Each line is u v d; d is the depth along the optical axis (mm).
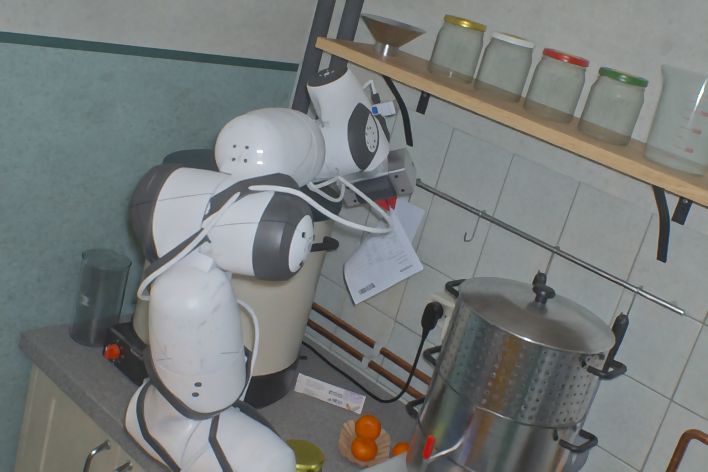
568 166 1700
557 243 1721
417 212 1632
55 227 1819
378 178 1529
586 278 1684
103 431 1736
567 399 1405
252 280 1663
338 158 1370
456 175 1861
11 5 1569
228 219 1002
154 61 1833
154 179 1037
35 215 1774
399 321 1984
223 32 1933
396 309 1987
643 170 1356
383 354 1987
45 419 1875
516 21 1754
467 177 1844
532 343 1361
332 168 1384
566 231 1705
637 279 1619
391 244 1608
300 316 1780
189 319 990
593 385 1443
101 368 1786
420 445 1517
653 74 1582
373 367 2008
